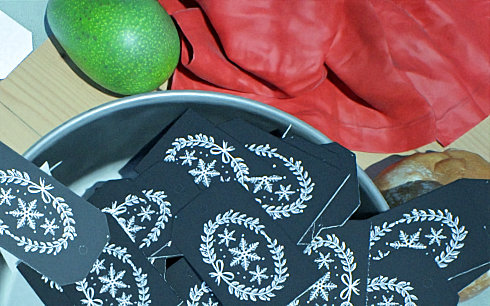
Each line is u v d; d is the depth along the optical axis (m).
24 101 0.597
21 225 0.480
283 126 0.503
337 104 0.592
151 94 0.500
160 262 0.488
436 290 0.456
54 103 0.597
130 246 0.489
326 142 0.491
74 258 0.490
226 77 0.583
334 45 0.578
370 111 0.593
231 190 0.474
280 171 0.466
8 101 0.597
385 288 0.467
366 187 0.485
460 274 0.456
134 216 0.495
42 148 0.494
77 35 0.550
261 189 0.467
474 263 0.453
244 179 0.474
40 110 0.595
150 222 0.490
